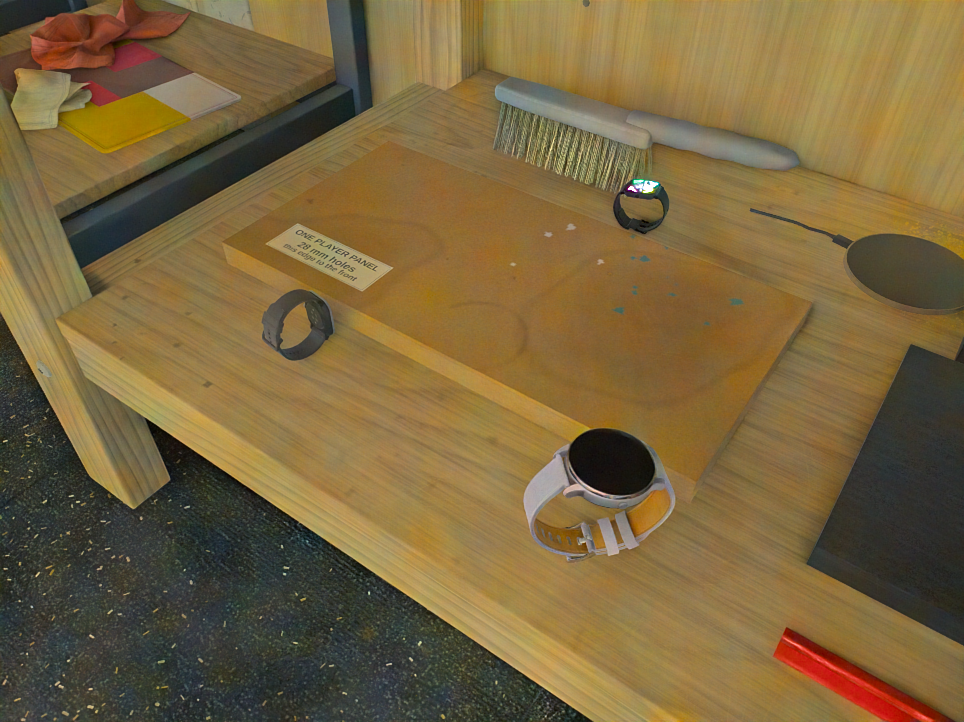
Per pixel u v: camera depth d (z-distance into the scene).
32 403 0.827
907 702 0.381
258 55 1.039
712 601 0.422
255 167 0.932
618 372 0.517
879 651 0.403
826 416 0.520
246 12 1.095
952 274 0.615
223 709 0.602
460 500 0.467
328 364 0.549
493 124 0.805
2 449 0.782
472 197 0.666
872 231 0.675
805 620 0.415
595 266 0.599
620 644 0.404
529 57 0.868
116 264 0.657
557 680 0.433
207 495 0.746
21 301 0.568
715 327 0.550
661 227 0.675
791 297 0.576
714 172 0.742
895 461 0.470
